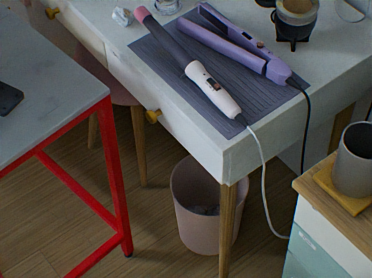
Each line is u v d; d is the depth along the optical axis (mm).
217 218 1813
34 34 1556
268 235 2039
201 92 1375
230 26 1447
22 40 1544
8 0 1986
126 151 2243
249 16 1519
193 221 1845
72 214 2096
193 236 1921
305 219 1303
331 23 1500
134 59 1441
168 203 2115
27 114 1408
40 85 1458
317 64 1424
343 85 1457
